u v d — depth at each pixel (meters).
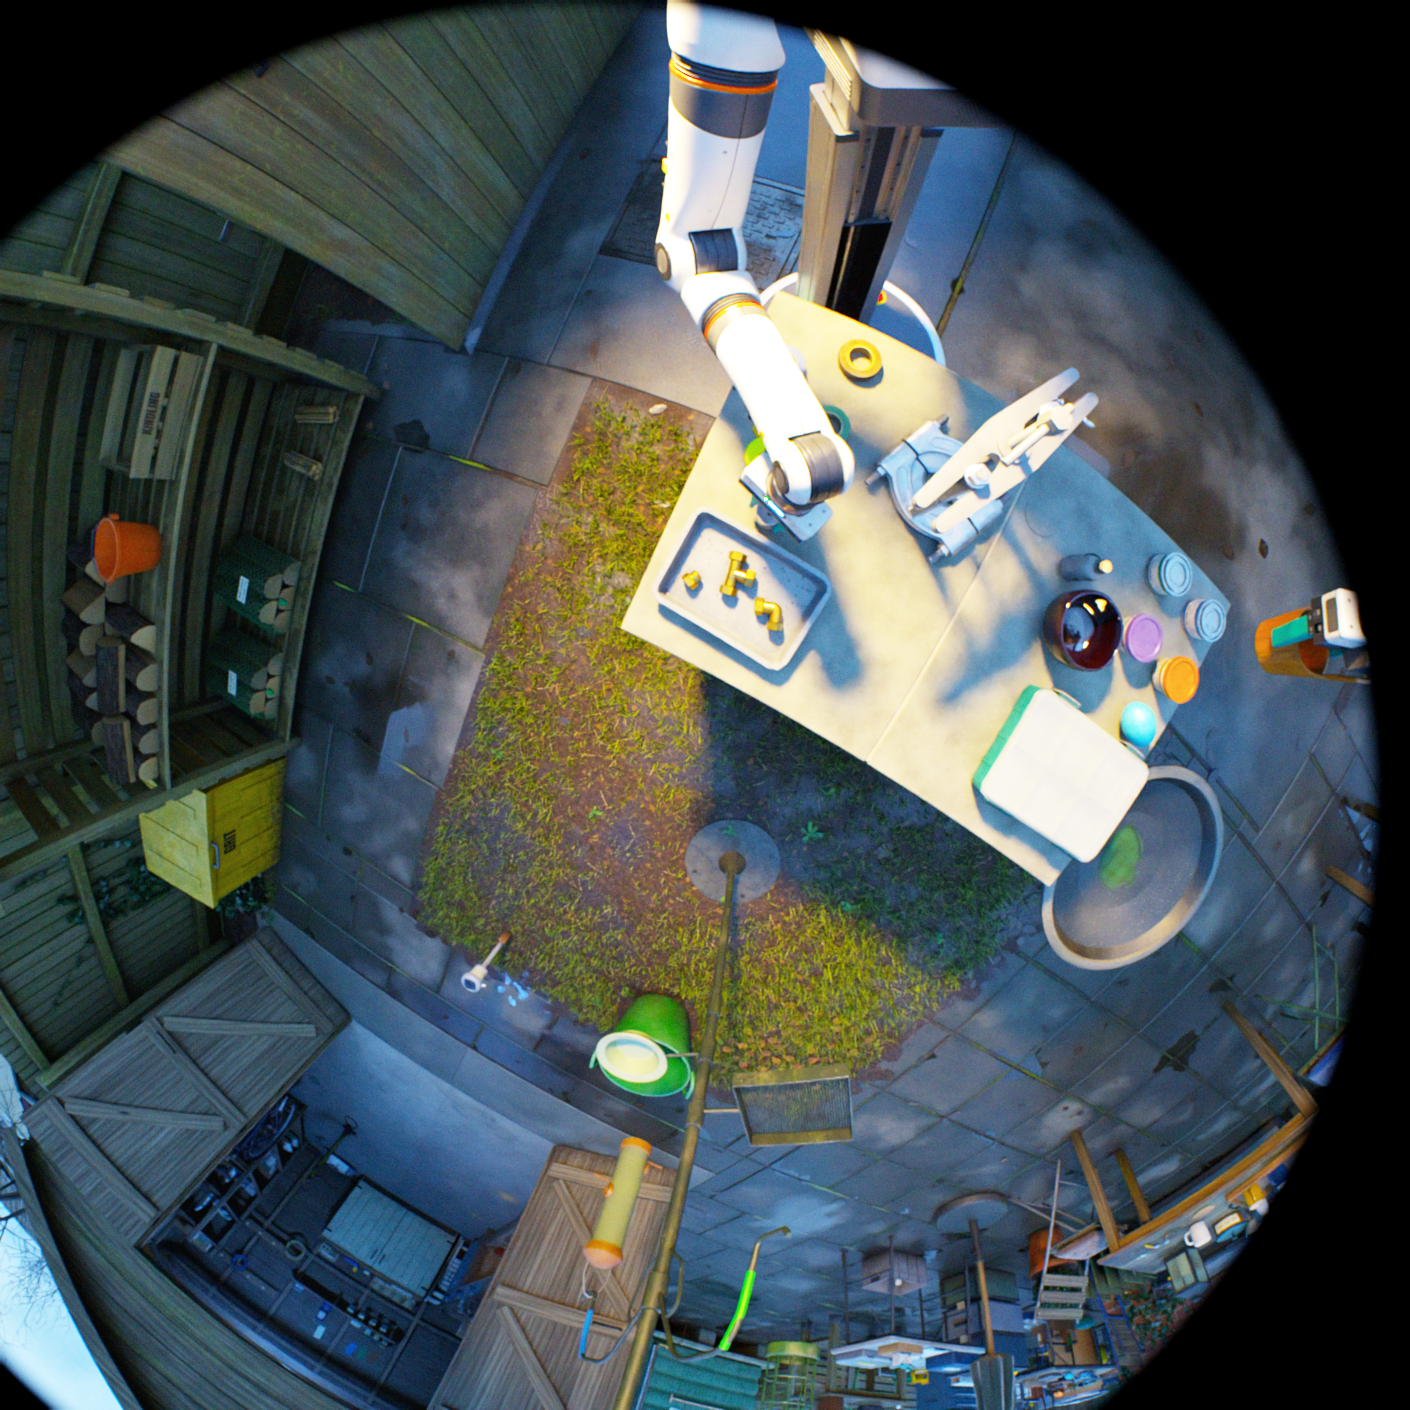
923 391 0.484
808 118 0.649
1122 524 0.435
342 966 2.768
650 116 0.776
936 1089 1.774
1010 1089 1.644
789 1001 1.835
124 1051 1.839
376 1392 2.722
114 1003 2.341
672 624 0.741
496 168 0.811
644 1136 2.486
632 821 1.785
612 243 1.042
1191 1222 0.769
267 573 1.598
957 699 0.632
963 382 0.456
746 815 1.637
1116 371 0.691
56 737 1.380
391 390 1.442
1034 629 0.550
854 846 1.547
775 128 0.701
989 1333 1.282
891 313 0.755
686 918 1.861
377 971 2.659
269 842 2.429
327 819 2.323
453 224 0.882
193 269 0.941
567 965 2.147
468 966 2.365
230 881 2.238
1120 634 0.444
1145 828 0.674
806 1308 3.026
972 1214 1.912
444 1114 3.103
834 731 0.717
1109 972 1.321
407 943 2.460
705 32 0.113
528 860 1.999
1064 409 0.234
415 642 1.801
